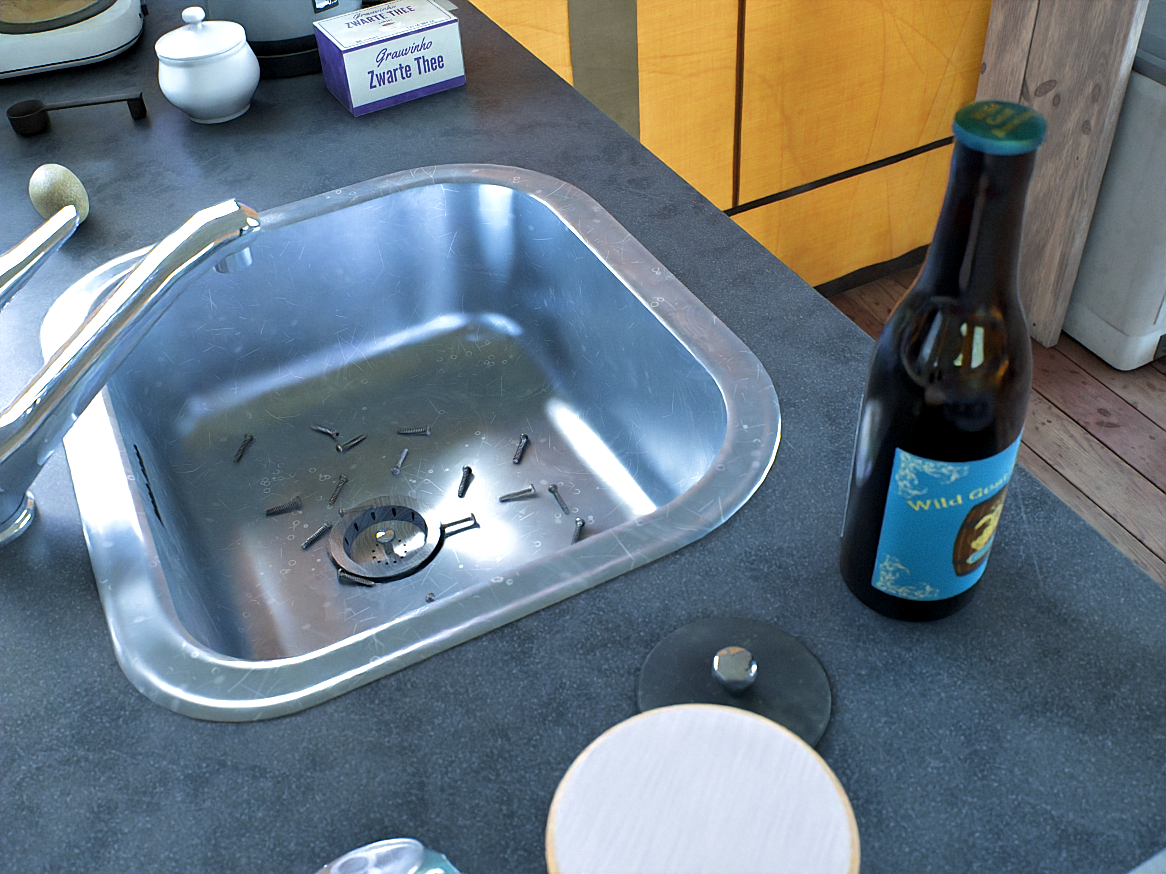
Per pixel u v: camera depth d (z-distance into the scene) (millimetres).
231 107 997
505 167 915
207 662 566
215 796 513
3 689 562
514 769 516
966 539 522
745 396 694
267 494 870
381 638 572
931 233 2362
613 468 862
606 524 828
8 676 568
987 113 419
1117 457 1945
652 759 398
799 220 2158
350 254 907
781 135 2009
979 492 502
